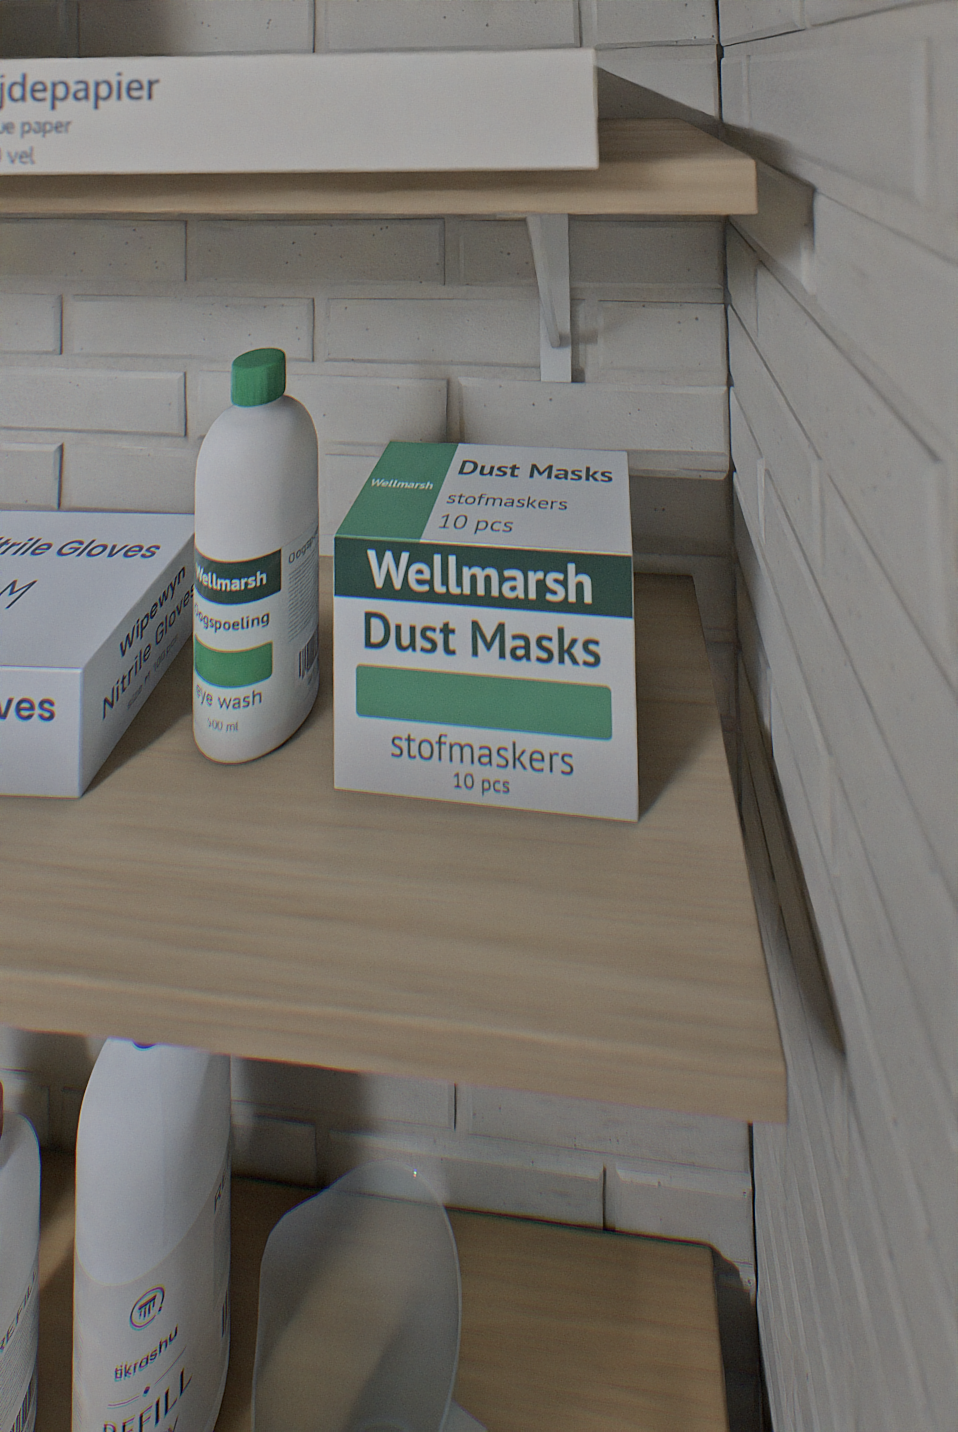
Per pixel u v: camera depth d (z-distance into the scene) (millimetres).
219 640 352
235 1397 405
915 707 199
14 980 270
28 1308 389
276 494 362
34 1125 508
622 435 489
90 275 535
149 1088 389
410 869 303
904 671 206
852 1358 266
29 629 363
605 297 499
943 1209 189
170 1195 377
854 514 255
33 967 272
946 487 185
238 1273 447
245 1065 495
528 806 326
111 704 358
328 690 392
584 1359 415
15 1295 380
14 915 289
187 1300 381
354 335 512
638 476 487
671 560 483
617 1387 406
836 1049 281
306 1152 487
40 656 346
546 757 326
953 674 184
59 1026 267
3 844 316
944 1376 190
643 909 287
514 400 498
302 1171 487
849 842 257
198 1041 261
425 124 243
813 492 293
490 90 242
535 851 309
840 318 253
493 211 266
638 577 475
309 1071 490
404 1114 482
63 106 252
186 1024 262
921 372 190
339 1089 487
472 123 242
